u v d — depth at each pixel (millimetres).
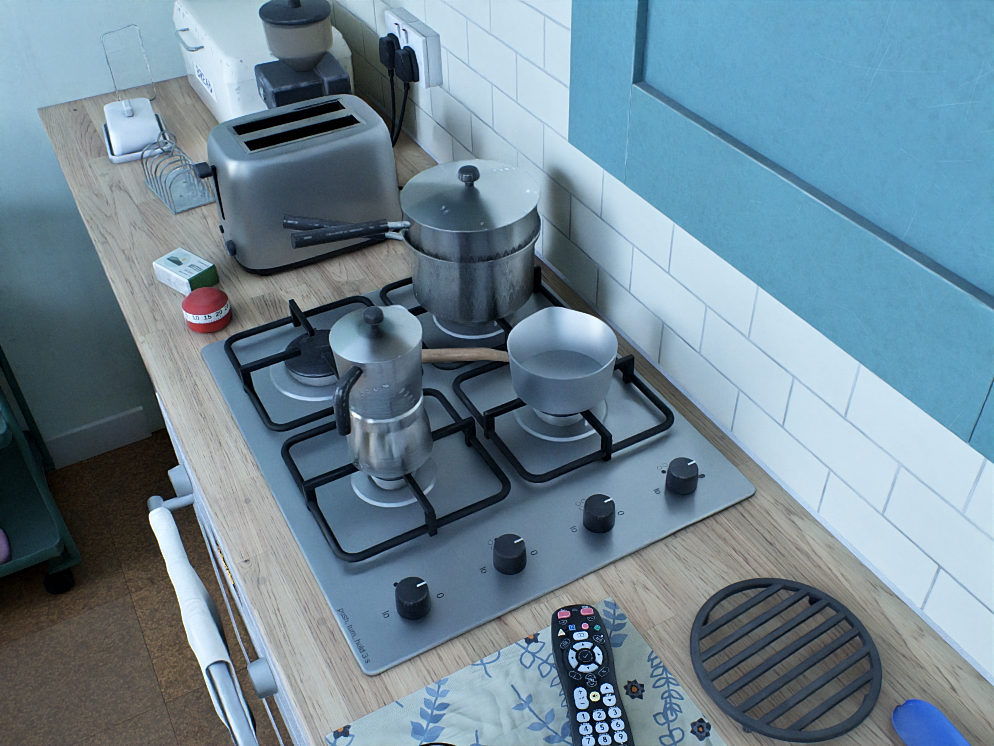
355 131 1426
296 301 1431
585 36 617
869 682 937
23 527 2107
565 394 1134
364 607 1009
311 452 1183
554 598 1019
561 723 910
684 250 1155
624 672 950
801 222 498
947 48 398
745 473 1149
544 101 1335
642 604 1011
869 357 486
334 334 1012
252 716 1399
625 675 947
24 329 2203
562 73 1268
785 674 926
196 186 1688
